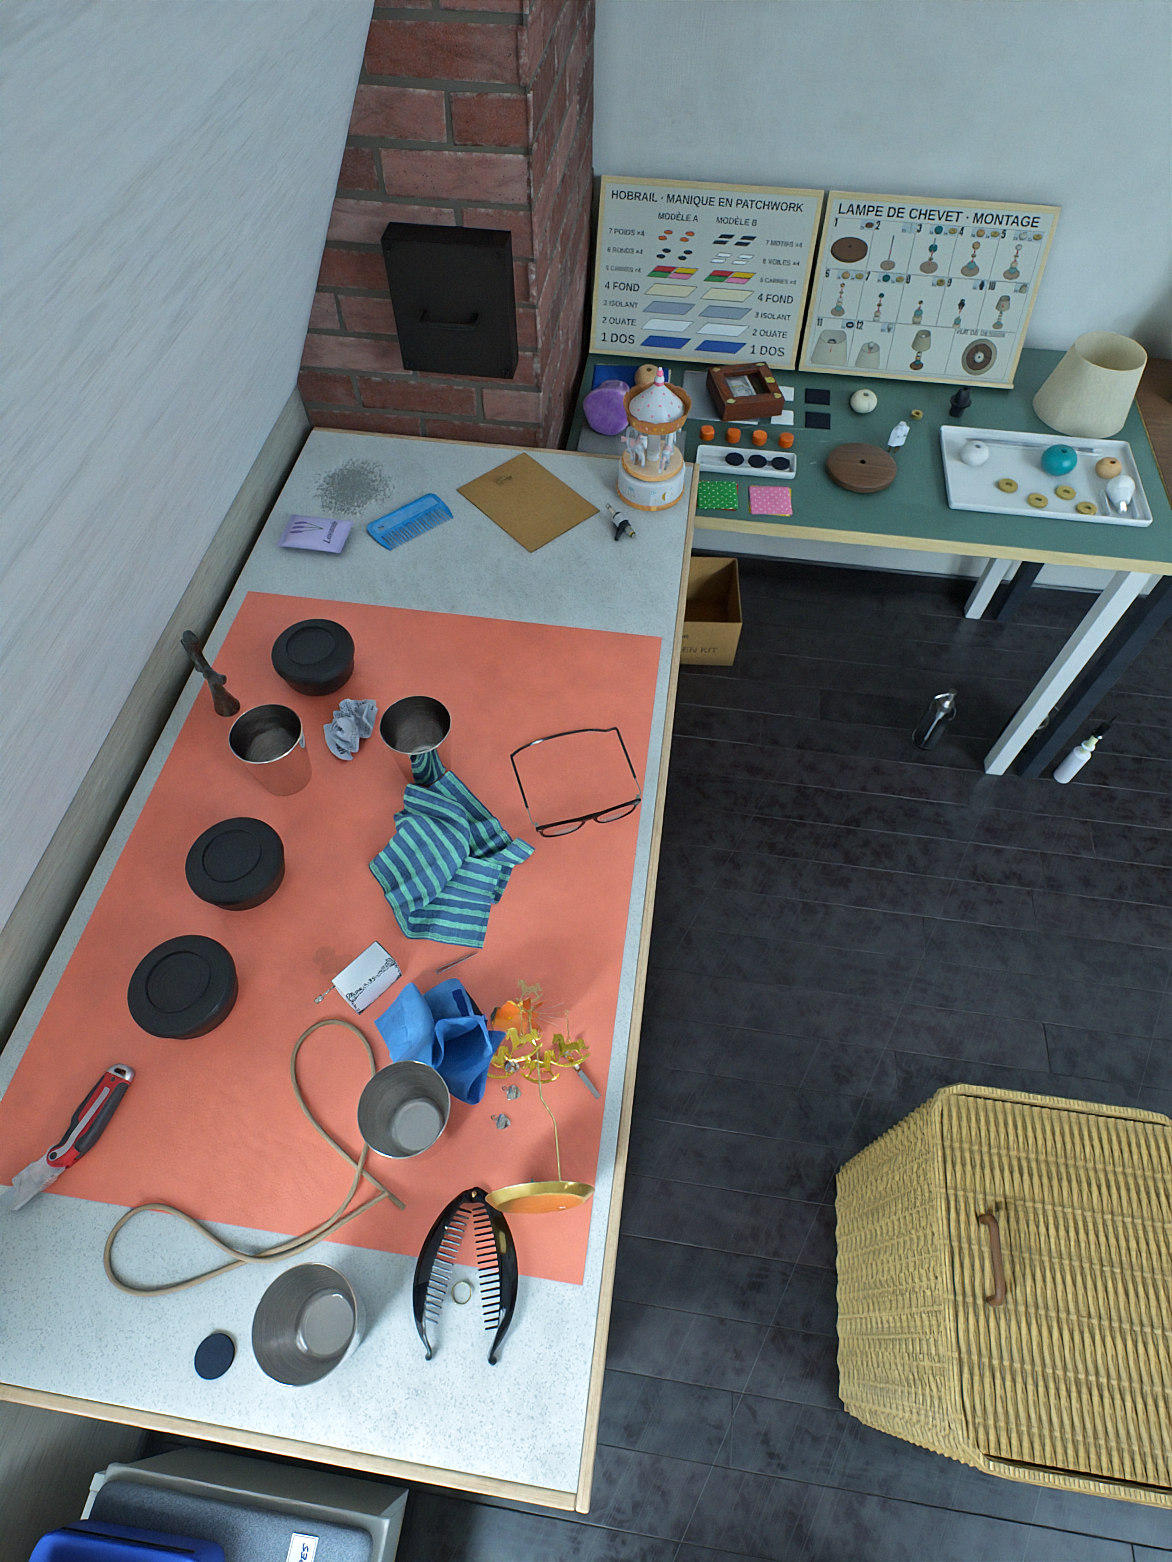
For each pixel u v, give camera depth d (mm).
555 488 1471
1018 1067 1806
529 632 1298
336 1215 868
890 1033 1845
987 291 1746
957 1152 1173
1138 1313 1069
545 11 1148
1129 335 1878
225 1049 963
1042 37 1496
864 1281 1437
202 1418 784
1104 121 1579
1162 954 1939
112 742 1123
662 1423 1483
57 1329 822
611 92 1654
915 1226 1223
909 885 2033
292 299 1232
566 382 1747
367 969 962
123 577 919
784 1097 1774
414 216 1259
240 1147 908
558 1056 903
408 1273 846
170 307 753
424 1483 1440
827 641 2444
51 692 825
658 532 1417
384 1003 991
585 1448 772
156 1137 914
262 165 861
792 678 2372
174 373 832
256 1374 802
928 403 1799
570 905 1057
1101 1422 1010
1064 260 1776
